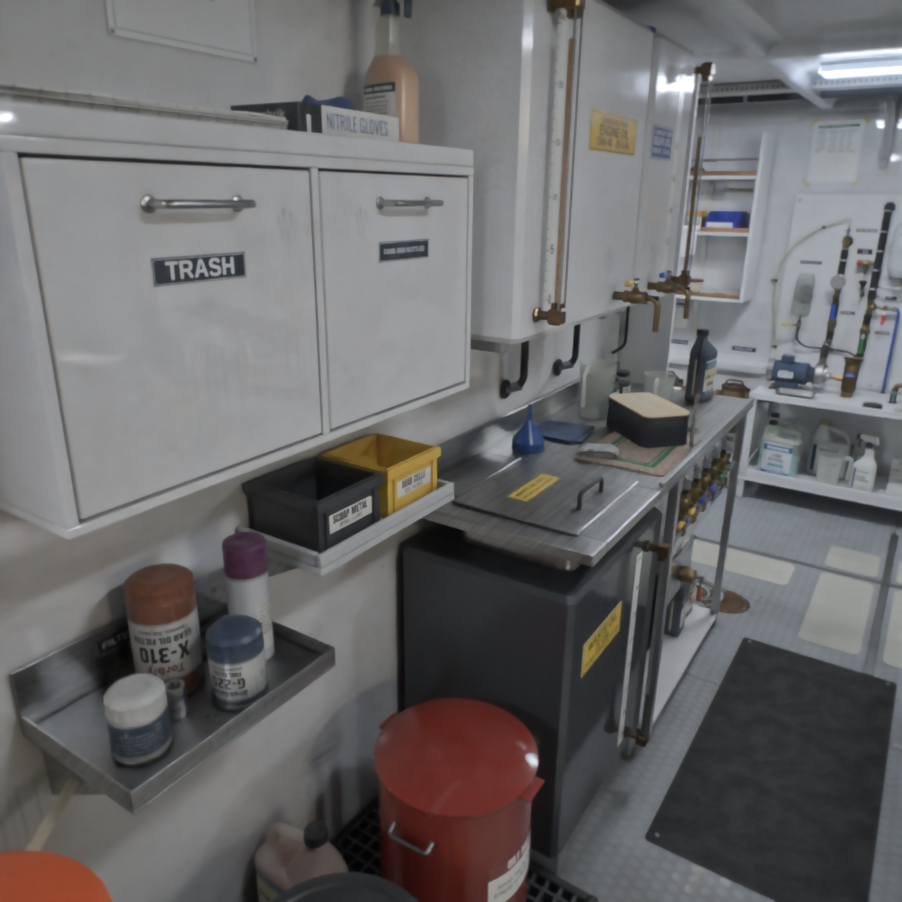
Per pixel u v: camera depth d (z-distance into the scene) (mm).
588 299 1612
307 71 1215
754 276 3919
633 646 1897
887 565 3185
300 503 1187
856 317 3757
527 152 1271
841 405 3507
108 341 762
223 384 899
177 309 825
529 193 1304
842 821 1870
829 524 3585
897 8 1858
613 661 1767
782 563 3192
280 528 1240
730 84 3128
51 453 738
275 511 1236
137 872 1231
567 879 1706
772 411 4116
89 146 708
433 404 1721
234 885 1445
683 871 1730
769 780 1999
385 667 1760
